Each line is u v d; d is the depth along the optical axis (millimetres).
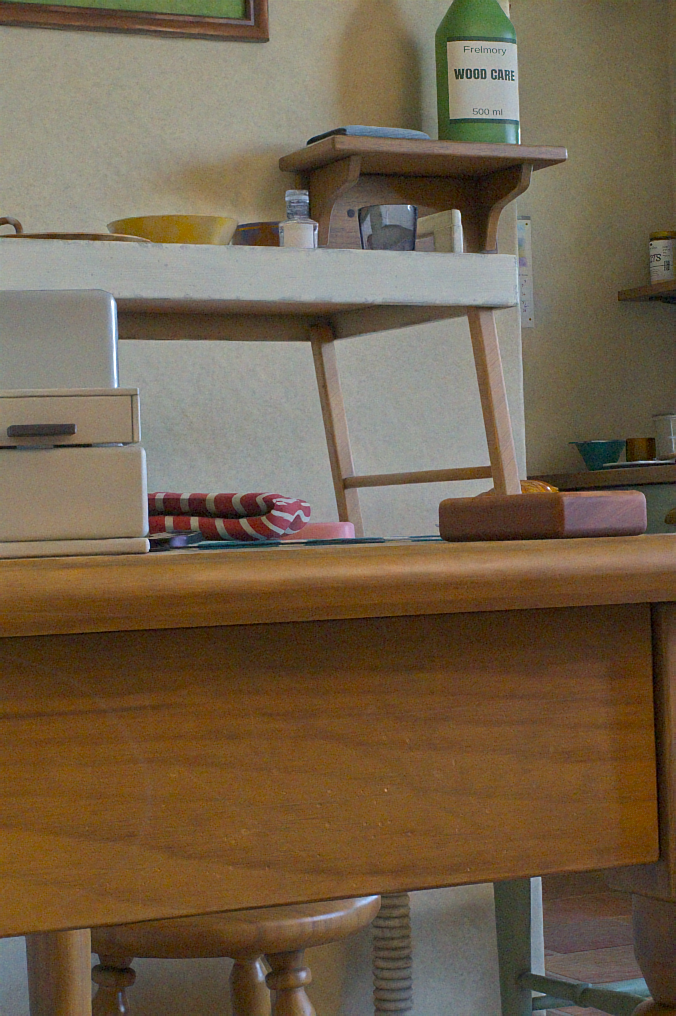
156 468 2493
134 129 2493
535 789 819
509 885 2394
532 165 2570
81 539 819
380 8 2630
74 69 2464
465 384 2666
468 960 2647
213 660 766
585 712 830
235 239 2134
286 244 1962
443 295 1940
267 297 1858
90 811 745
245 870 769
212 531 1049
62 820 741
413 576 761
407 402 2632
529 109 6026
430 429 2644
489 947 2660
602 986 2460
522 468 2697
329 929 1897
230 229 2004
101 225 2473
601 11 6133
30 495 813
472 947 2650
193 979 2496
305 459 2573
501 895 2399
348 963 2579
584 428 6075
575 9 6097
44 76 2449
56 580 707
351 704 788
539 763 820
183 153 2517
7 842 733
